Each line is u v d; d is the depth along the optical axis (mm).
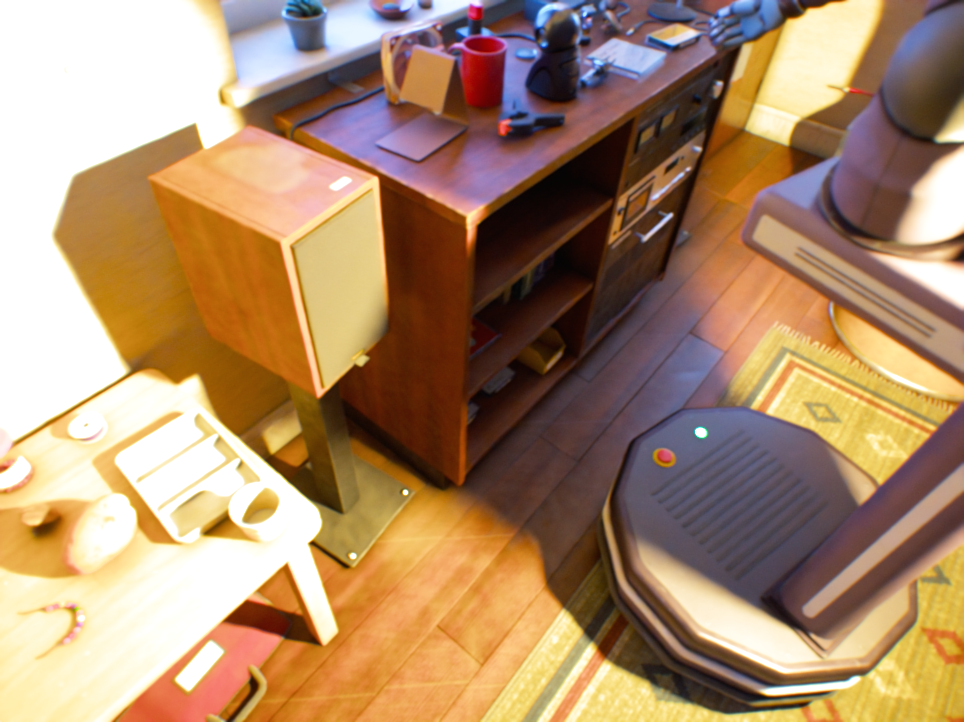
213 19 973
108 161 957
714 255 2286
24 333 988
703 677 1209
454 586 1417
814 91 2689
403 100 1030
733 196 2558
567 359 1742
